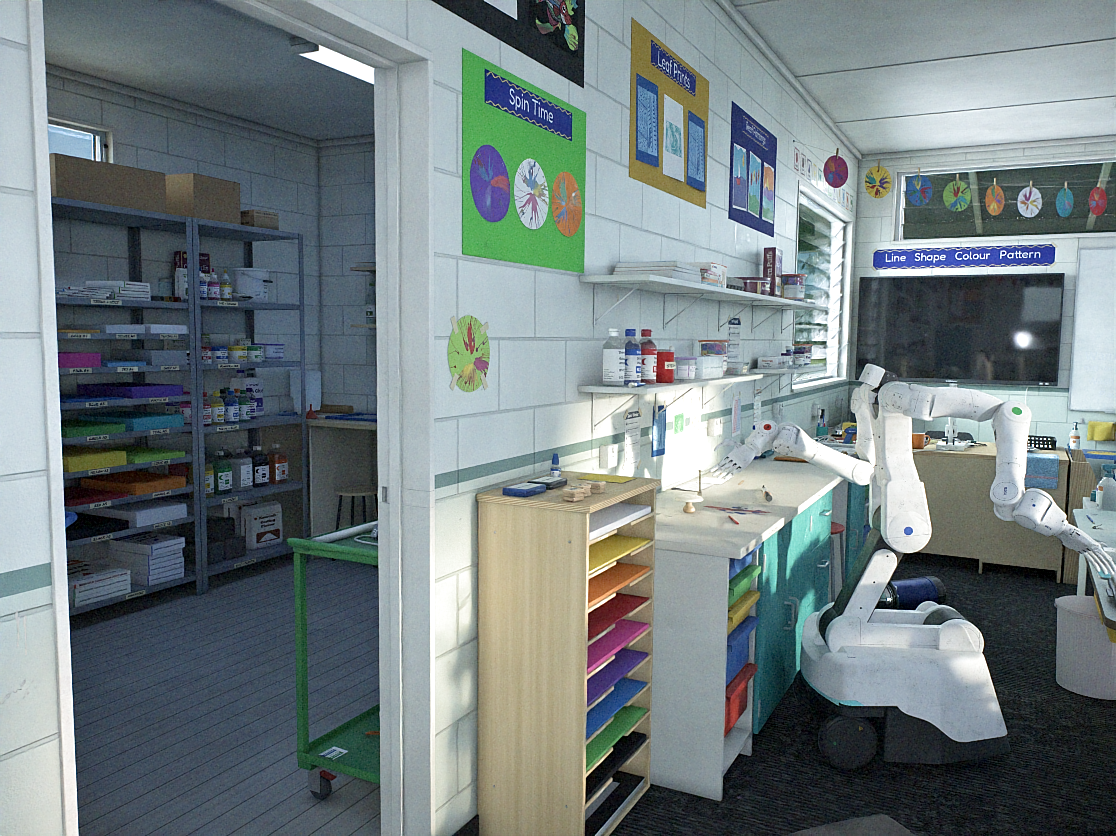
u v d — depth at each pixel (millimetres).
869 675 2854
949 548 5482
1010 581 5242
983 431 6974
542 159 2567
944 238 7080
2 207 1226
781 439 3192
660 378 3107
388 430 2192
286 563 5462
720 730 2695
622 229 3104
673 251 3564
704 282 3249
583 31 2753
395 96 2088
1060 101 5518
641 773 2713
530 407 2587
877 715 2860
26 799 1302
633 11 3087
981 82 5147
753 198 4543
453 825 2339
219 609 4539
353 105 5047
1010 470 2579
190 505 4789
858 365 7290
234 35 3882
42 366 1288
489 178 2317
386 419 2192
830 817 2630
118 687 3529
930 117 5967
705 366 3452
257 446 5268
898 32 4328
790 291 4839
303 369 5377
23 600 1282
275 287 5746
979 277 6832
